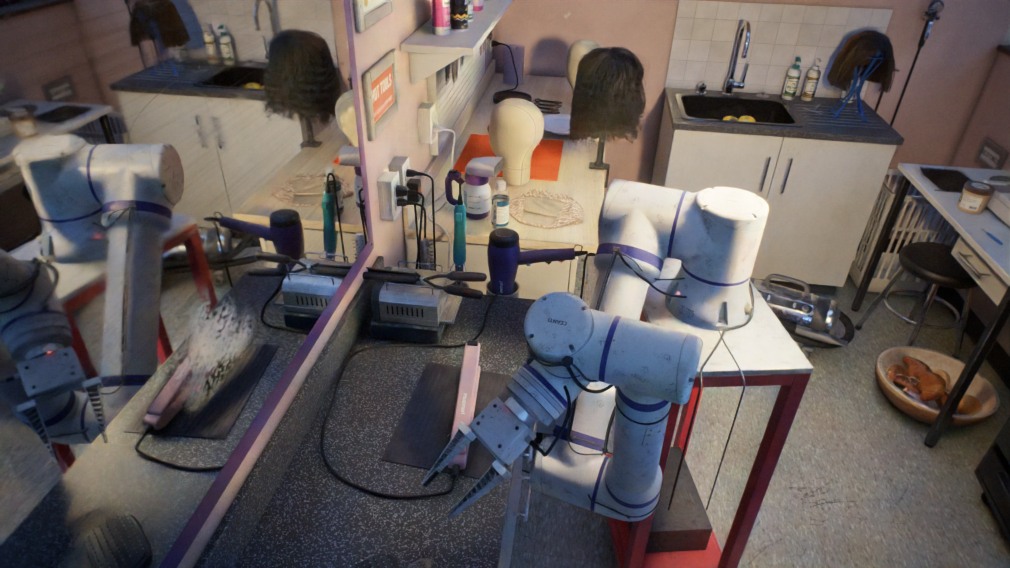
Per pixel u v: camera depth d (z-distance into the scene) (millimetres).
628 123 2202
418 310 1503
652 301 1580
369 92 1488
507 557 1726
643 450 1078
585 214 2047
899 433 2479
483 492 1006
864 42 2747
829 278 3173
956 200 2473
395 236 1870
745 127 2823
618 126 2149
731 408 2575
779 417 1462
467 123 2734
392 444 1276
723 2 3057
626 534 1909
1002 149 2898
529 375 1028
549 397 1013
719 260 1410
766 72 3198
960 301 3104
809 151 2851
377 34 1543
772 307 2804
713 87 3274
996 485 2068
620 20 3176
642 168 3573
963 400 2501
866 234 3419
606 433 1324
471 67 2656
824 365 2810
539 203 2043
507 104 2073
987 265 2200
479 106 2927
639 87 2253
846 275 3151
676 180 3015
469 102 2672
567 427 1382
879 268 3498
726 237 1378
